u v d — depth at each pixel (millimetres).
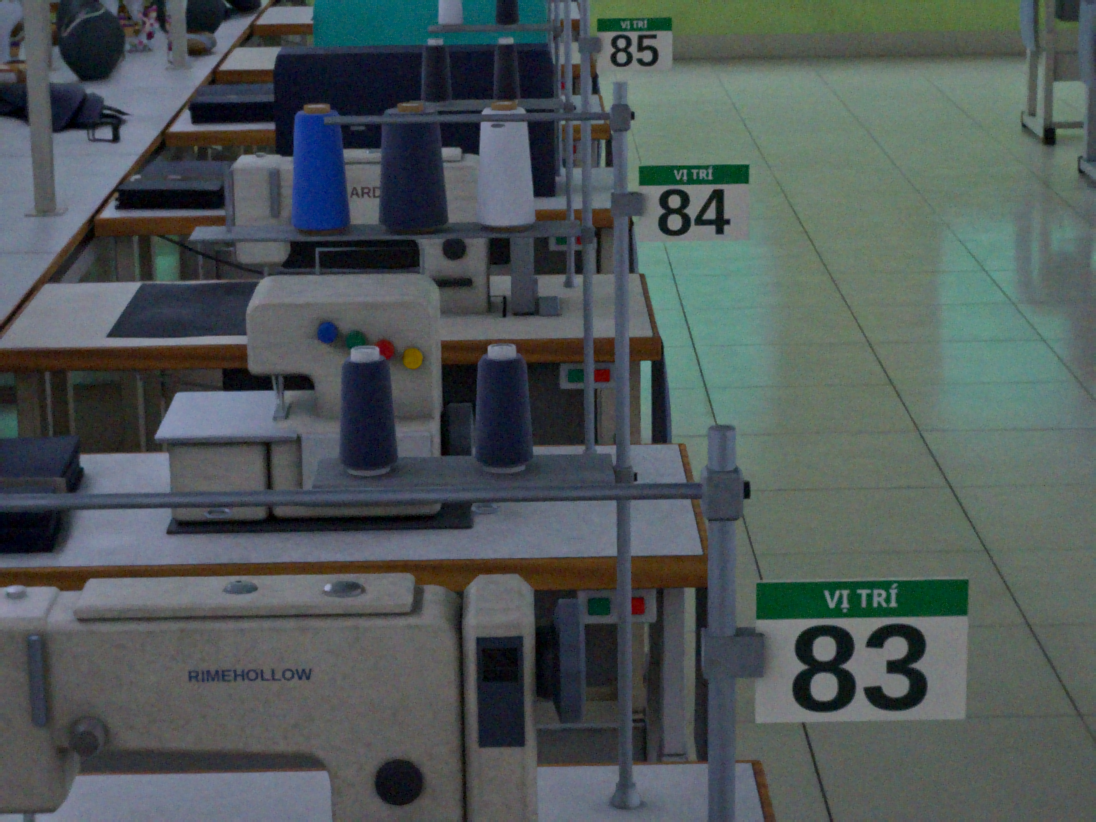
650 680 3870
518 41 7058
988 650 5283
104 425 7060
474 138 5885
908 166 10829
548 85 5869
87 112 6995
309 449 3496
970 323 8071
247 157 4768
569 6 4861
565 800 2636
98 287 5038
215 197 5807
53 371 4569
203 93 7236
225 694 2362
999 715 4943
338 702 2365
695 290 8588
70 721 2366
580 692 2361
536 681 2384
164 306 4824
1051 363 7568
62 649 2350
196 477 3510
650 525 3519
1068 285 8577
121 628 2349
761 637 1291
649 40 3663
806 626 1297
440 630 2350
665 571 3387
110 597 2372
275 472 3516
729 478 1270
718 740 1306
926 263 8947
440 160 3687
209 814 2616
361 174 4716
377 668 2358
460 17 6067
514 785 2373
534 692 2366
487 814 2380
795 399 7217
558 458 2571
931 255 9075
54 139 6812
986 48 14274
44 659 2351
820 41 14253
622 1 14194
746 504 6275
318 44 7051
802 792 4607
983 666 5196
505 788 2374
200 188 5815
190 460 3504
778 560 5859
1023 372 7471
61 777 2385
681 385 7387
